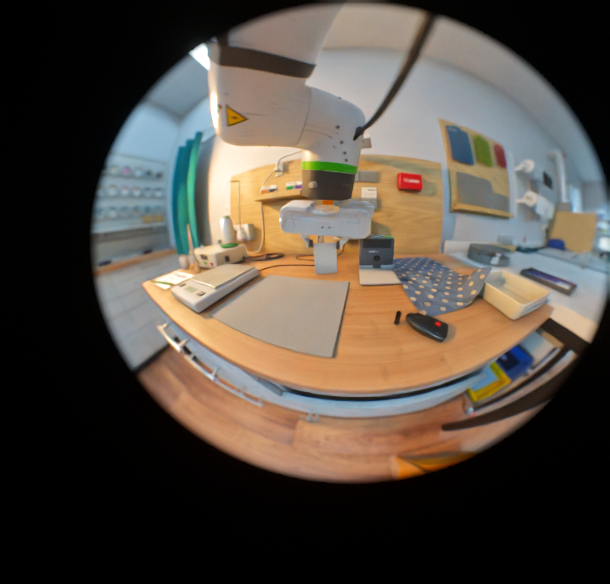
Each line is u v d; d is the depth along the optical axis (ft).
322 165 0.516
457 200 1.585
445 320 0.452
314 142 0.447
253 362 0.241
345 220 0.837
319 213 0.738
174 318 0.239
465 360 0.225
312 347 0.356
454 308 0.513
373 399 0.759
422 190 1.507
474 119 1.186
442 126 1.297
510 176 1.403
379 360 0.310
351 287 0.853
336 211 0.780
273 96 0.177
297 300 0.659
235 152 1.495
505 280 0.579
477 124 1.211
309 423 0.625
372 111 1.345
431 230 1.622
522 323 0.239
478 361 0.199
